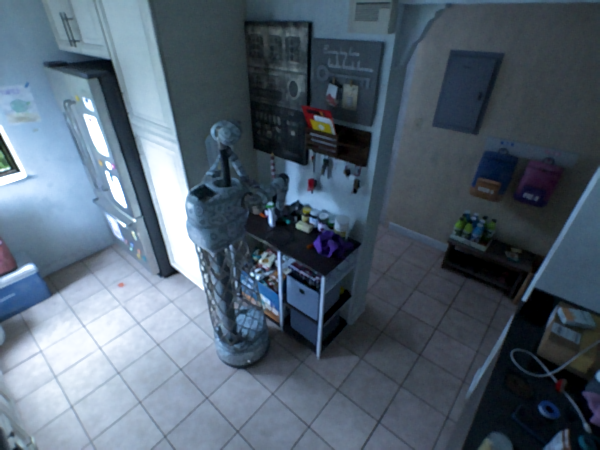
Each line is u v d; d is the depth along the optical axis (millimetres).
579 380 1236
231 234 1683
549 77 2213
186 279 3020
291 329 2477
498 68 2375
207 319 2633
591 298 1376
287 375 2228
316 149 1909
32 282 2689
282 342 2446
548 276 1451
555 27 2090
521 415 1124
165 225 2657
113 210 2854
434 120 2830
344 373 2236
